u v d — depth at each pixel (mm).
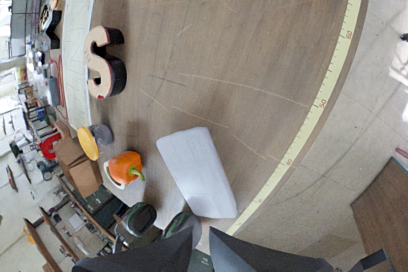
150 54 221
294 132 184
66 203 1692
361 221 666
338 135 771
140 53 227
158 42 207
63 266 965
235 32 162
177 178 318
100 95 257
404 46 305
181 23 181
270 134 200
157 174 342
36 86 3310
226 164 251
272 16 135
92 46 221
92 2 209
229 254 53
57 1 239
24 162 1804
